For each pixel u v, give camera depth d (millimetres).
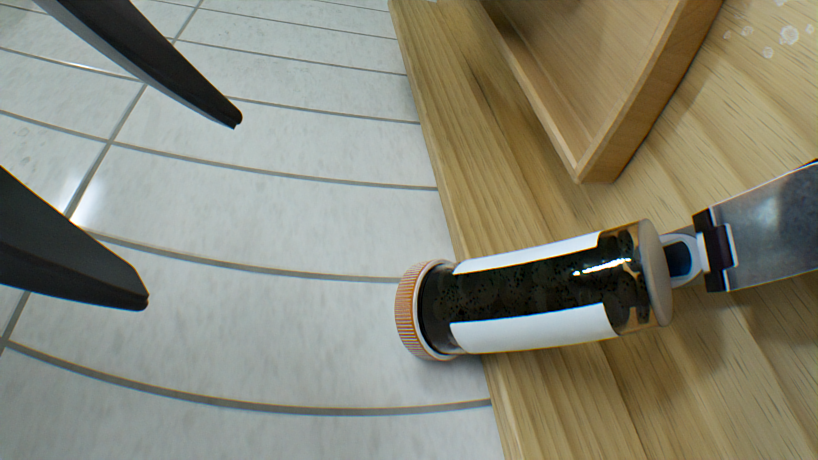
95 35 53
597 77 198
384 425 119
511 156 271
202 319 149
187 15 397
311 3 482
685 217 126
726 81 124
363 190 244
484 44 359
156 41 56
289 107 306
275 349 144
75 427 88
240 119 64
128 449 89
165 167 225
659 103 151
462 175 248
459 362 149
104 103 258
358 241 208
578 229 189
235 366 133
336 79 351
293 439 109
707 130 128
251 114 288
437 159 261
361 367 143
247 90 312
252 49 367
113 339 127
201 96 60
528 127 264
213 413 112
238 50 362
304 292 173
